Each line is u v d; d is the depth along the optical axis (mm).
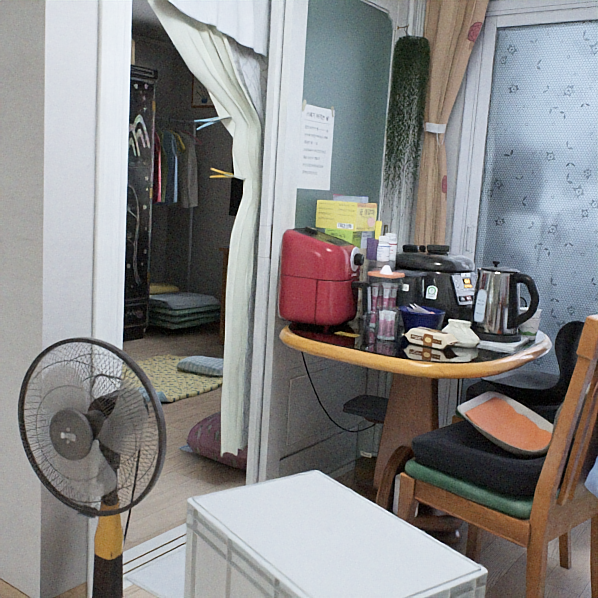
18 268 1815
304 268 2378
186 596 1774
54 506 1879
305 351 2238
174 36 2226
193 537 1718
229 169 5795
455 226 3176
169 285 5878
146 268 5261
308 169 2640
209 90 2392
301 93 2522
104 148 1825
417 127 2957
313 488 1848
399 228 3177
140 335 5357
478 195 3110
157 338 5418
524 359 2238
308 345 2231
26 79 1730
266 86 2607
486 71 3045
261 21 2495
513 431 2071
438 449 1937
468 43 2950
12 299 1842
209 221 5970
